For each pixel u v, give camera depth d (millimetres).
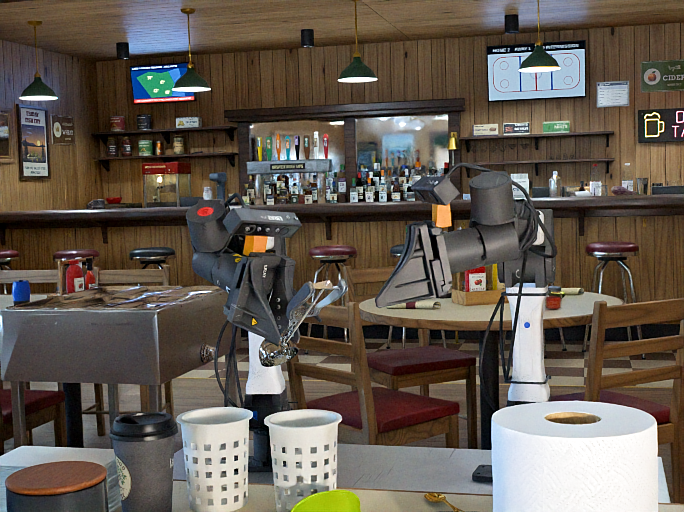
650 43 9496
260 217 1374
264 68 10465
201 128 10440
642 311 3049
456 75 9976
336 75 10281
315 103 10360
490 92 9793
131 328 2987
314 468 1410
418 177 10029
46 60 9940
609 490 1056
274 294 1411
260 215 1378
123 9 7842
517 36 9796
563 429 1092
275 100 10464
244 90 10540
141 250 7558
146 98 10695
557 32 9699
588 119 9695
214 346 3389
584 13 8708
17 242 8545
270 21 8627
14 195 9358
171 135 10788
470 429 4361
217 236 1403
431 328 3404
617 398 3405
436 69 10020
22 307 3106
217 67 10593
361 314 3711
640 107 9567
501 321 1639
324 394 5793
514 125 9688
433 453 1876
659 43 9476
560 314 3448
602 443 1052
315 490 1501
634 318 3039
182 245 8167
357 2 7849
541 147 9828
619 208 6963
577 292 3979
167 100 10643
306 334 7951
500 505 1126
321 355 7122
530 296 1619
